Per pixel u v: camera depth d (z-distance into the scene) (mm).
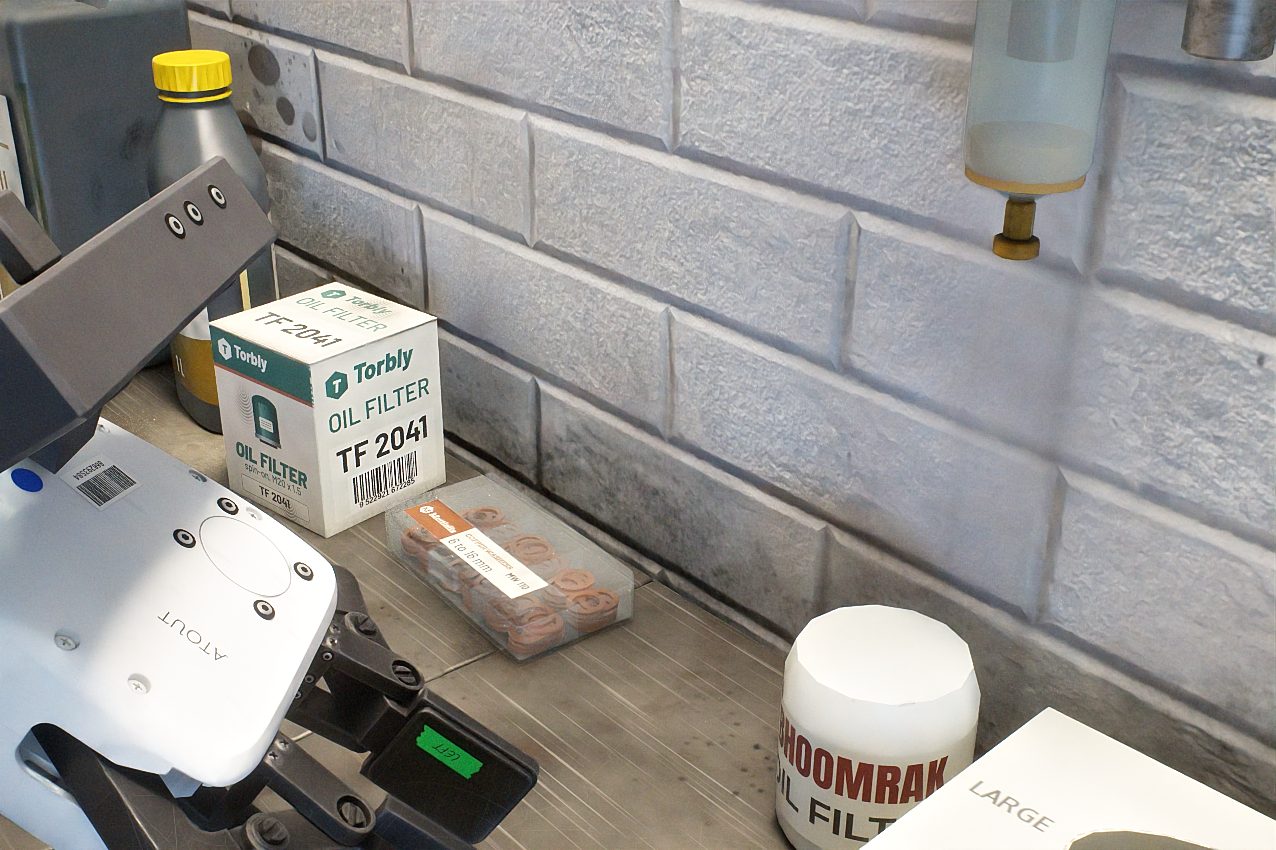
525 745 637
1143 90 486
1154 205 495
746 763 626
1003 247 483
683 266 693
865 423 629
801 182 619
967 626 616
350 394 783
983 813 497
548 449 829
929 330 587
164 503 365
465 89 793
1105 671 566
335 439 784
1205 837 487
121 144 944
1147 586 540
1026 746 530
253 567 371
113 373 282
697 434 721
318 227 970
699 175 667
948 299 575
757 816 596
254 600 361
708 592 750
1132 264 507
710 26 634
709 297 685
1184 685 540
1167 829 490
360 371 784
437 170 837
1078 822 493
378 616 730
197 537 363
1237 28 400
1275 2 399
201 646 336
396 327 803
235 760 321
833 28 581
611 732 645
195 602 345
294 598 375
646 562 785
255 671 344
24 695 309
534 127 754
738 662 695
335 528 803
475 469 899
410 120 845
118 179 950
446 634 715
